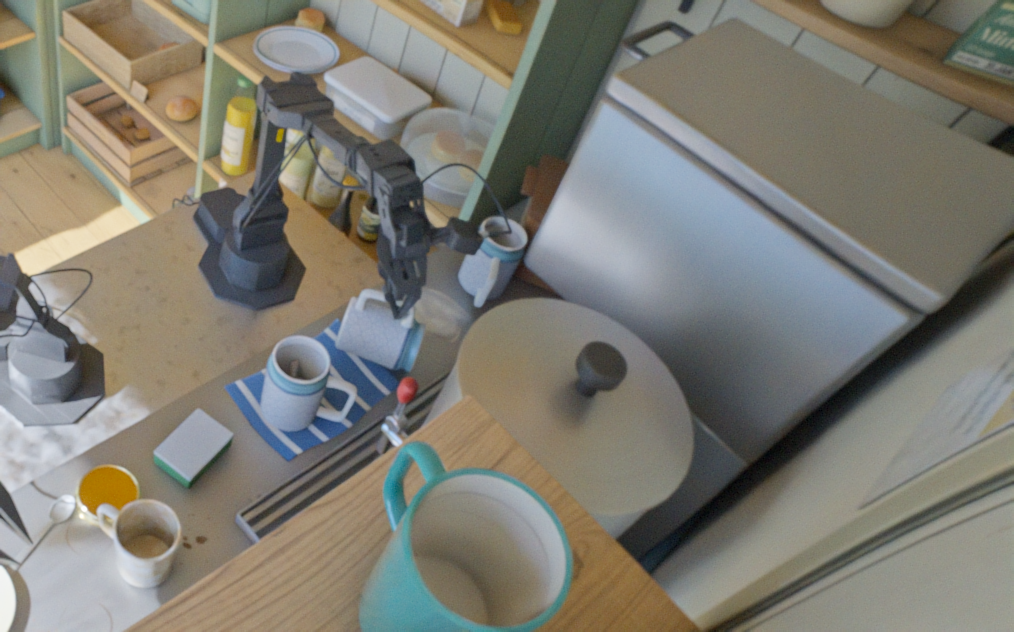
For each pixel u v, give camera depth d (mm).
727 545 636
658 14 1211
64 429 1364
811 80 727
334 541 439
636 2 1231
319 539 440
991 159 653
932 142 667
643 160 715
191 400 1173
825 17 897
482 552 399
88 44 2386
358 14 1814
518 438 606
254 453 1122
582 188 793
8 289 1008
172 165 2668
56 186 2796
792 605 346
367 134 1644
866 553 320
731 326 705
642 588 421
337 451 1111
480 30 1298
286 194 1745
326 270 1608
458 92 1676
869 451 470
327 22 1913
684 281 732
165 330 1501
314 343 1088
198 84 2349
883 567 290
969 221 593
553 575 340
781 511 555
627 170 736
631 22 1269
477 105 1648
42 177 2824
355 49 1855
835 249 589
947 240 576
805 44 1039
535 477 466
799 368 659
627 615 411
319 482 1072
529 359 647
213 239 1638
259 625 409
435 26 1294
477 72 1605
